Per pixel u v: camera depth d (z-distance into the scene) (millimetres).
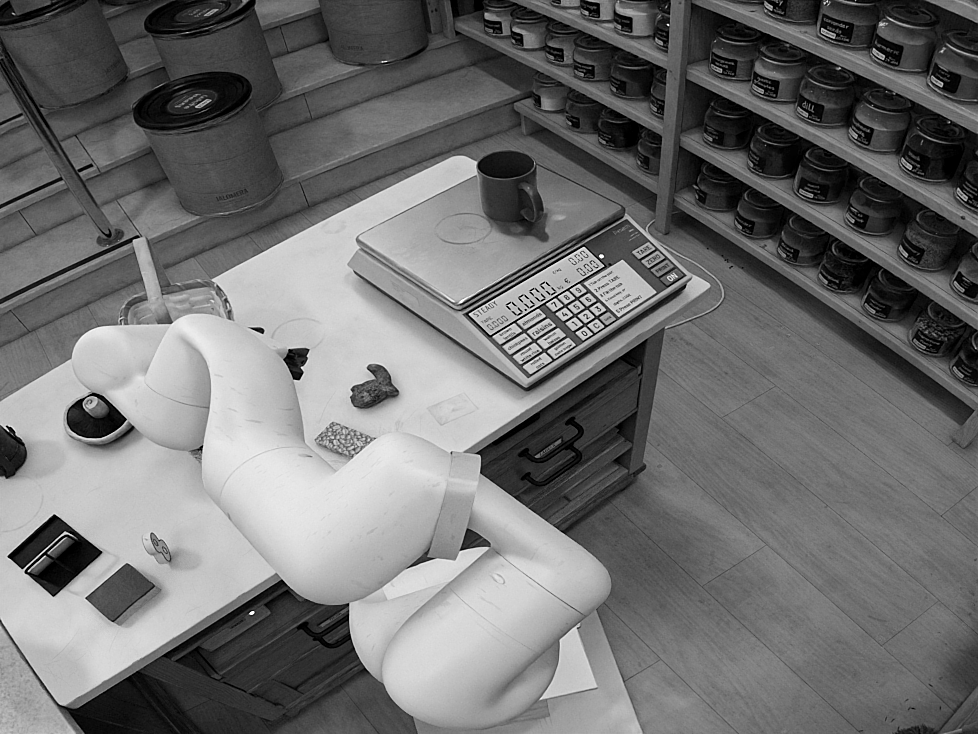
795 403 2073
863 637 1652
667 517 1893
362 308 1295
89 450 1152
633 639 1706
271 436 594
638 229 1233
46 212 2459
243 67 2378
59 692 906
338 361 1228
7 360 2381
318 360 1232
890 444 1968
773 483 1928
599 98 2347
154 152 2313
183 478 1111
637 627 1723
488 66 2940
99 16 2238
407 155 2779
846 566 1768
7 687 910
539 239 1181
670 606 1749
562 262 1186
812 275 2140
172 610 980
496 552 542
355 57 2652
